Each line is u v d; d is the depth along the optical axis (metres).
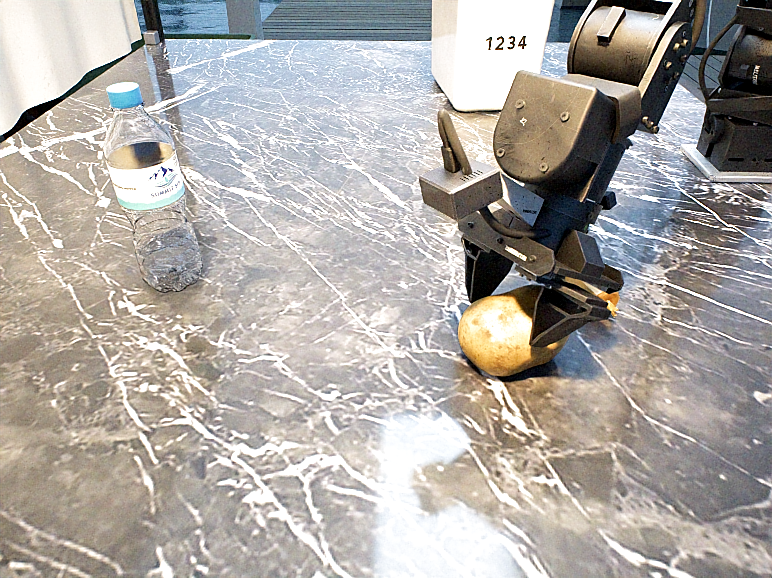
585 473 0.423
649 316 0.571
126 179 0.515
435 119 1.012
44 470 0.424
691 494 0.409
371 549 0.376
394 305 0.585
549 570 0.365
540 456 0.436
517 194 0.427
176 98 1.103
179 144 0.921
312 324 0.560
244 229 0.706
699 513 0.397
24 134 0.956
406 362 0.518
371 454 0.437
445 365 0.515
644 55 0.406
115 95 0.487
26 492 0.409
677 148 0.911
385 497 0.407
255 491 0.411
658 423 0.461
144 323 0.561
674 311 0.577
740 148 0.800
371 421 0.463
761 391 0.489
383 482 0.417
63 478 0.419
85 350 0.530
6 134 2.085
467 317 0.496
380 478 0.420
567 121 0.377
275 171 0.840
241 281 0.618
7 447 0.441
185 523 0.391
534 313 0.450
